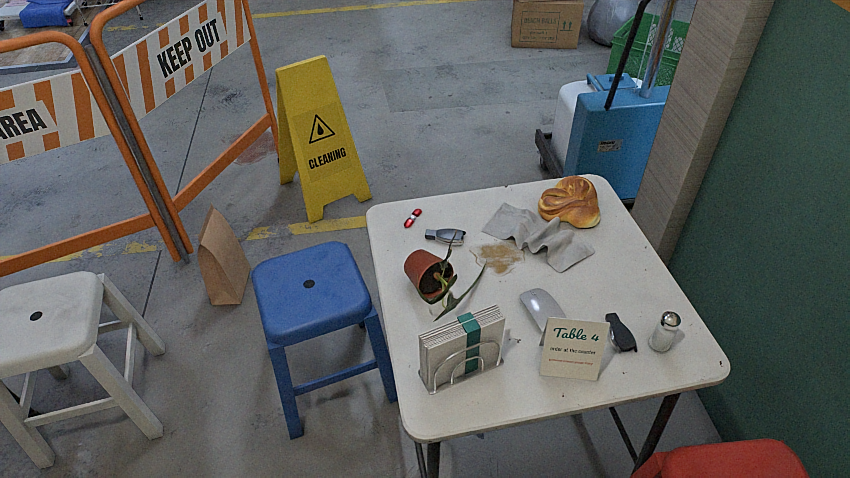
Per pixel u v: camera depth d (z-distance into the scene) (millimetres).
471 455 1618
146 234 2318
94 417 1725
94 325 1453
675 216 1679
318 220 2357
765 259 1360
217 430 1689
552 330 931
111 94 1670
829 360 1190
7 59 3524
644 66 2992
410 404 950
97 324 1473
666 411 1130
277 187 2521
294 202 2444
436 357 907
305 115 2140
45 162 2702
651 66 1863
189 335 1944
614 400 949
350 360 1859
